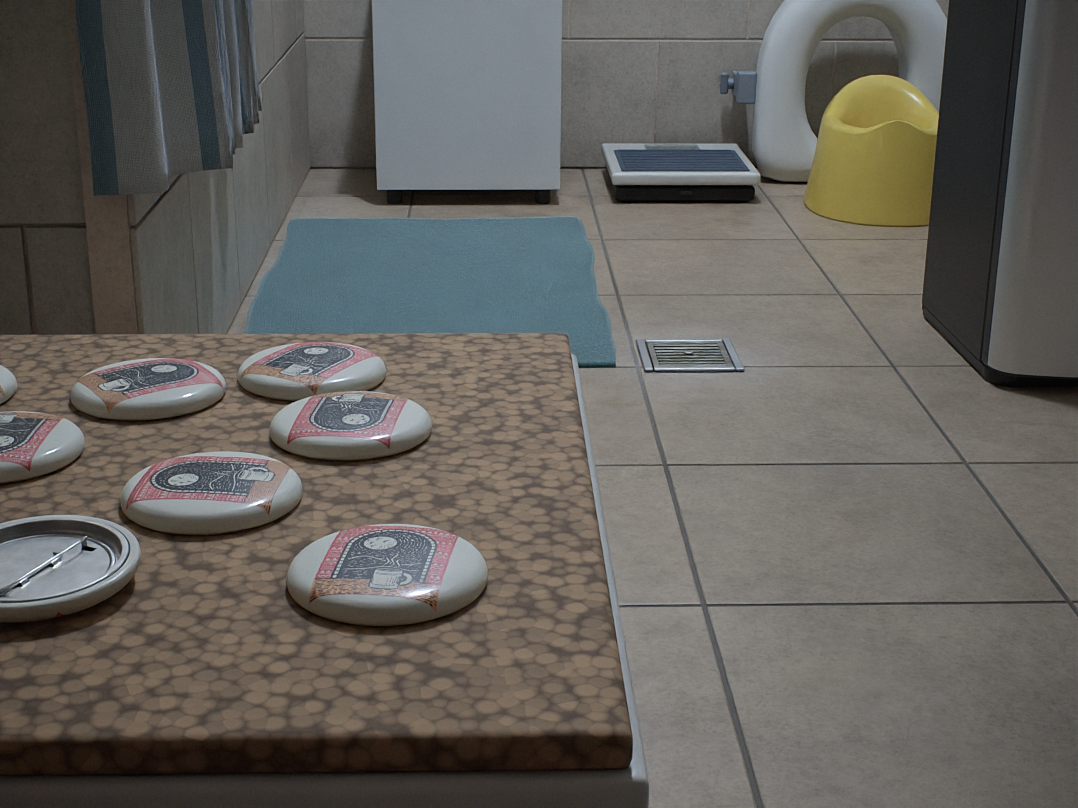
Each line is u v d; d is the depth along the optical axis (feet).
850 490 5.478
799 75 9.854
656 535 5.122
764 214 9.325
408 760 1.265
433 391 2.020
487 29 9.124
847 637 4.488
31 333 5.398
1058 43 5.960
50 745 1.252
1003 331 6.391
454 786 1.261
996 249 6.397
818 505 5.356
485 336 2.237
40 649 1.387
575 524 1.641
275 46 8.744
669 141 10.484
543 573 1.534
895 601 4.699
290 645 1.397
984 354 6.558
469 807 1.266
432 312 7.376
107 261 5.279
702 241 8.715
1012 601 4.707
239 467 1.708
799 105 9.926
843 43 10.301
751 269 8.176
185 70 5.326
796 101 9.907
